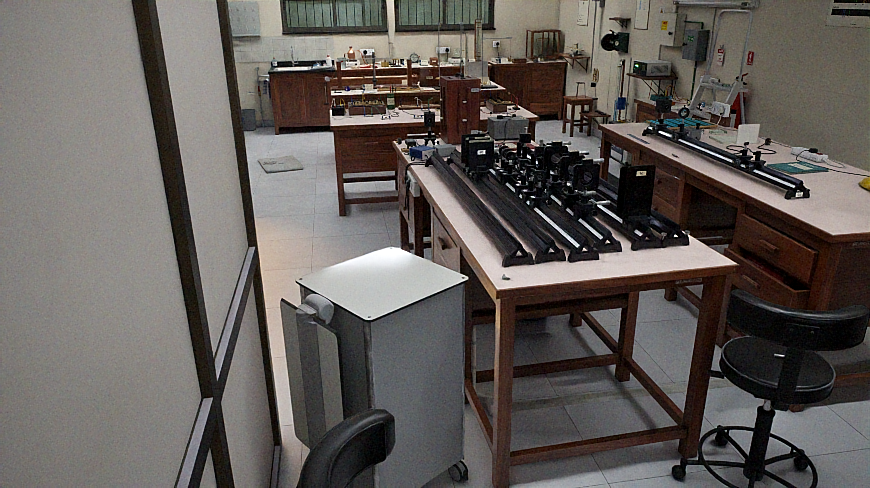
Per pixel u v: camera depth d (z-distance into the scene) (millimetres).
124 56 1088
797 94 4762
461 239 2566
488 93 7163
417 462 2319
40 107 762
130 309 1027
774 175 3149
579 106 8999
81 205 862
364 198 5559
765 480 2507
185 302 1373
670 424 2838
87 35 927
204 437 1357
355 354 2080
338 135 5307
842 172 3436
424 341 2173
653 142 4172
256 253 2363
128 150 1073
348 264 2352
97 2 977
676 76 6414
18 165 700
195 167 1569
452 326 2256
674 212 3814
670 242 2448
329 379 2041
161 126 1240
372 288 2157
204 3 1836
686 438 2598
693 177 3590
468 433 2796
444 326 2226
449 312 2225
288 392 3101
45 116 774
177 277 1328
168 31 1399
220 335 1727
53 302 760
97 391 872
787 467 2574
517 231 2643
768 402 2318
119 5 1080
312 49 9122
